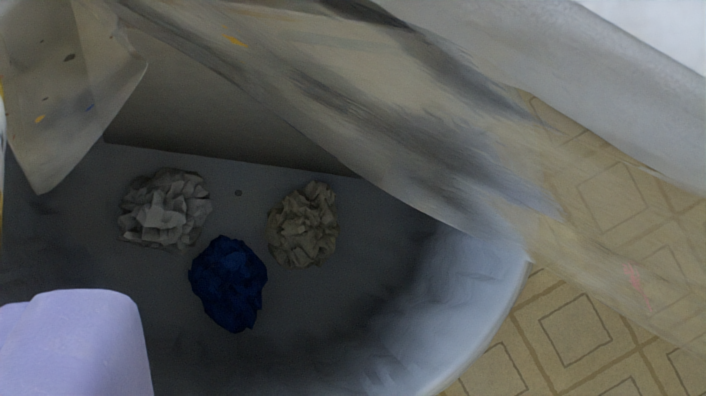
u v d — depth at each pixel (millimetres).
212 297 941
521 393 1015
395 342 818
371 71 761
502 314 689
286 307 982
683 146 302
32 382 92
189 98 845
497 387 1013
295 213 944
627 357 1024
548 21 281
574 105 312
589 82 299
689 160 305
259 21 703
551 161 1011
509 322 1012
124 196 952
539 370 1016
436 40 328
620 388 1024
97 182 963
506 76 328
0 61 685
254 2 821
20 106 774
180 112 875
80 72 881
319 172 982
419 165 974
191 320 974
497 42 303
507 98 685
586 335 1019
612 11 275
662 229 1023
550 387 1018
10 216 801
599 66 290
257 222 979
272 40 729
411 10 313
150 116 890
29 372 94
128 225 931
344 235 986
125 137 944
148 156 967
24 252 822
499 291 697
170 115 884
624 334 1023
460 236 815
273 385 813
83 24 733
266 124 882
